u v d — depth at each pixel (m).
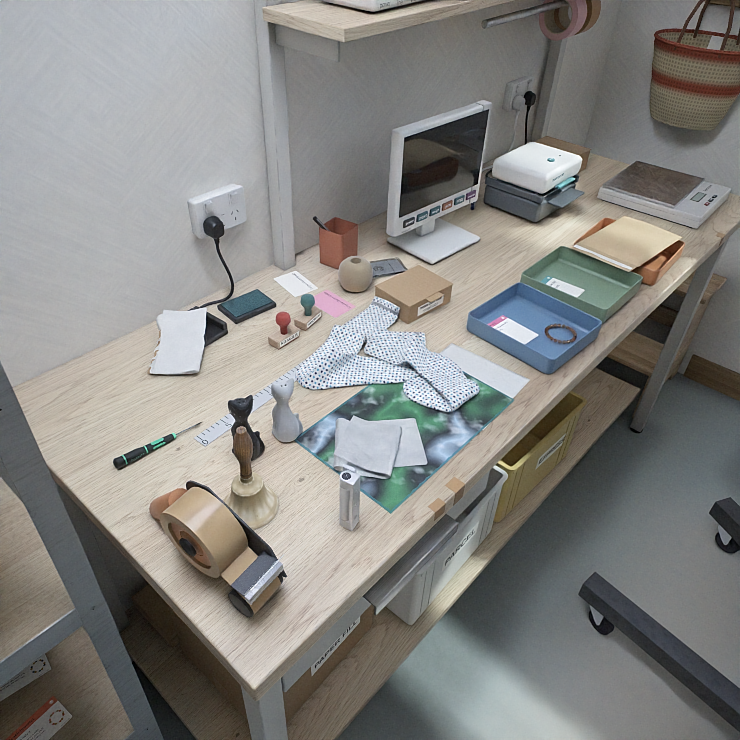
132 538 0.872
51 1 0.890
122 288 1.178
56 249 1.051
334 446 1.013
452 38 1.565
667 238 1.467
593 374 2.328
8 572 0.852
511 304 1.339
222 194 1.219
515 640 1.711
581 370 1.181
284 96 1.201
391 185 1.351
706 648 1.715
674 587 1.850
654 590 1.840
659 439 2.309
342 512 0.875
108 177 1.062
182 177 1.167
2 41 0.868
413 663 1.655
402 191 1.358
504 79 1.819
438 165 1.402
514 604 1.790
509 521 1.810
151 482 0.948
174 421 1.047
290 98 1.272
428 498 0.939
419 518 0.911
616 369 2.611
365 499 0.934
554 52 1.901
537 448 1.705
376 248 1.513
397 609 1.557
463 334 1.257
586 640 1.718
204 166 1.192
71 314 1.125
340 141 1.432
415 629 1.555
